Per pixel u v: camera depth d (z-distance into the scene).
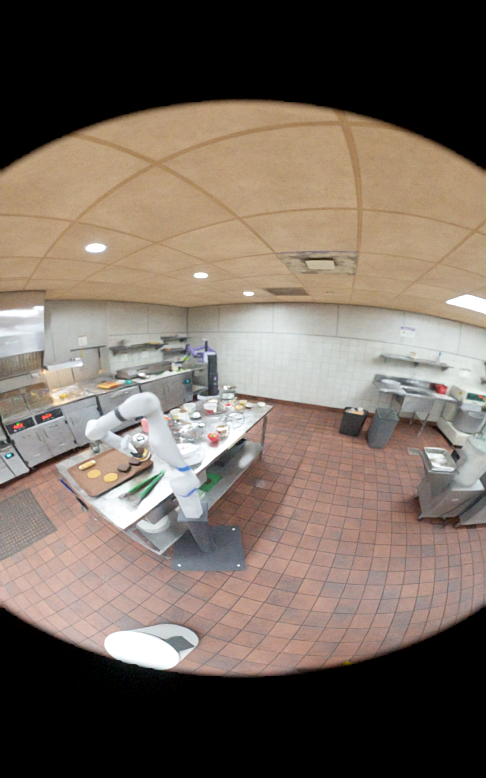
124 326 3.186
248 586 0.674
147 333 3.708
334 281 1.833
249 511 1.496
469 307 1.312
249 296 3.160
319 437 2.891
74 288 1.630
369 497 1.537
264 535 1.203
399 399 2.890
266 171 0.279
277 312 3.691
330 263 1.283
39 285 1.165
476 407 1.998
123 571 0.655
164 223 0.696
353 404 3.665
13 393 1.557
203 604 0.476
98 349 2.785
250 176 0.318
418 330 2.652
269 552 1.014
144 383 2.942
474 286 0.776
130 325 3.295
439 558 0.491
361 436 2.856
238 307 3.983
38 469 1.541
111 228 0.624
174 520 1.112
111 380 3.008
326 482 1.867
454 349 2.401
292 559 0.925
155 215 0.590
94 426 0.665
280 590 0.620
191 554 0.956
